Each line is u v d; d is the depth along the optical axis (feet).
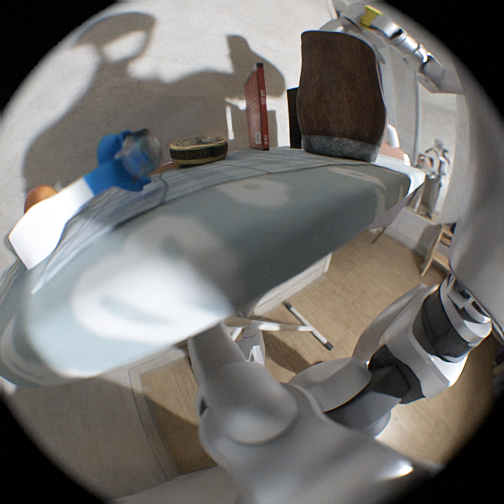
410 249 4.146
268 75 1.029
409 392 0.282
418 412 0.942
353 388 0.382
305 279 3.467
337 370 0.470
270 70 0.996
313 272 3.561
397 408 1.221
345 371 0.452
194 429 1.534
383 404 0.286
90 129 0.611
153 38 0.354
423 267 3.429
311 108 0.445
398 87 1.857
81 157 0.682
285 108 1.343
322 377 0.488
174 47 0.513
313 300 3.322
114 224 0.172
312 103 0.427
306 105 0.455
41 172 0.473
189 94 0.881
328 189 0.205
